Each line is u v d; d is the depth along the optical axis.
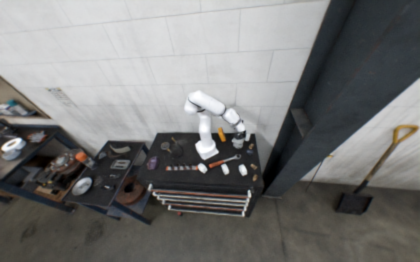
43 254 1.593
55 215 1.874
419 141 1.159
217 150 1.134
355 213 1.561
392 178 1.570
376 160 1.393
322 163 1.545
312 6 0.675
